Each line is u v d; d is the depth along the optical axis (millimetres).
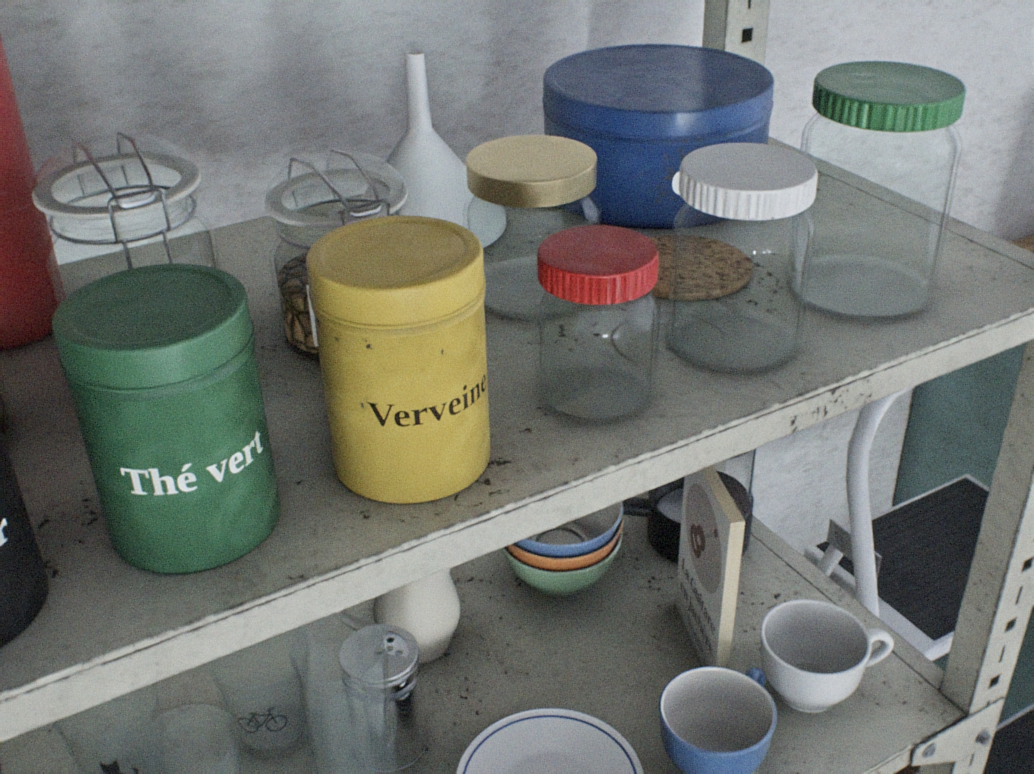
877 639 931
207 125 993
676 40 1206
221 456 490
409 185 777
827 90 645
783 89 1315
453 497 556
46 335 698
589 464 577
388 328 499
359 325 500
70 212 560
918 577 1294
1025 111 1559
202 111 985
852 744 907
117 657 475
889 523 1378
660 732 875
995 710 948
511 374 652
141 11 922
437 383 521
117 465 483
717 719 910
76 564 519
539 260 577
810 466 1677
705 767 837
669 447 591
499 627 1028
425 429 530
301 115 1033
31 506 556
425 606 953
